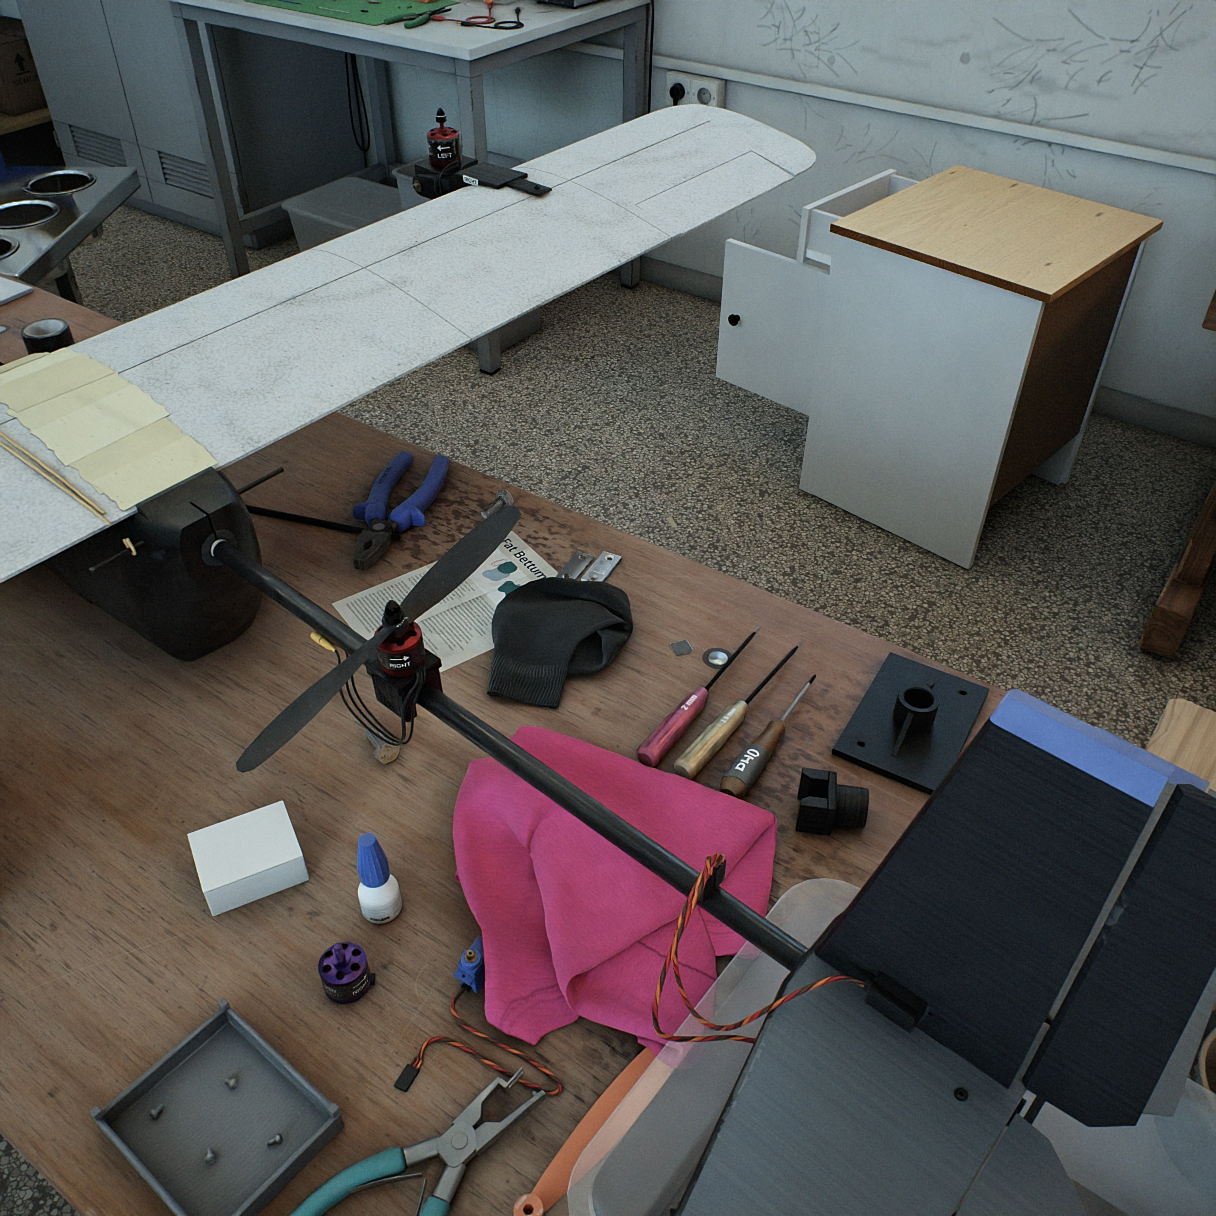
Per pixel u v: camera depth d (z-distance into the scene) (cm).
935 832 40.3
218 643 85.3
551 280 99.3
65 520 73.1
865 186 216.1
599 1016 61.6
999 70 230.3
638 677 84.8
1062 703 184.1
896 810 75.0
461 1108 59.1
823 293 212.4
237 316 90.6
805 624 89.8
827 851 72.3
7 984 64.5
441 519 100.6
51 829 73.2
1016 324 180.4
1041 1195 42.6
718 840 71.4
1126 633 197.8
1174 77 212.8
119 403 81.1
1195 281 230.2
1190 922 34.4
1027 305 177.5
